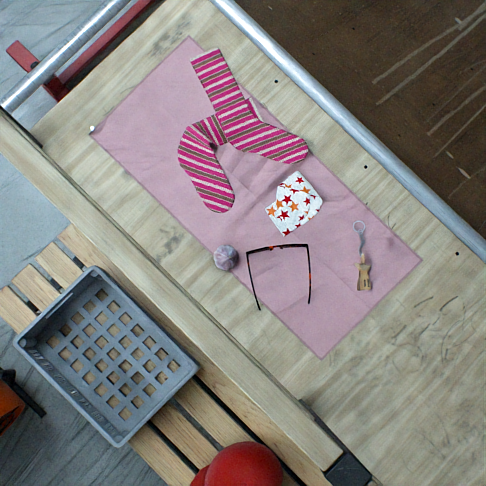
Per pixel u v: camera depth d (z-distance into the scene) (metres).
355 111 2.201
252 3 2.255
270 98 2.168
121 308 2.353
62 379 2.322
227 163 2.150
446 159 2.306
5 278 2.819
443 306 2.123
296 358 2.109
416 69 2.476
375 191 2.148
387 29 2.513
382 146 2.158
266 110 2.164
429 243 2.138
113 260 1.177
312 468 2.330
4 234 2.832
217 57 2.171
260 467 2.230
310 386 2.103
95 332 2.346
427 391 2.104
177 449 2.629
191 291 2.121
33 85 2.642
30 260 2.825
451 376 2.108
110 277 2.349
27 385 2.788
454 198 2.204
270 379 1.166
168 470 2.326
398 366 2.109
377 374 2.107
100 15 2.658
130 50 2.176
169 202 2.140
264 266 2.127
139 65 2.172
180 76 2.170
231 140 2.148
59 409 2.782
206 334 1.169
